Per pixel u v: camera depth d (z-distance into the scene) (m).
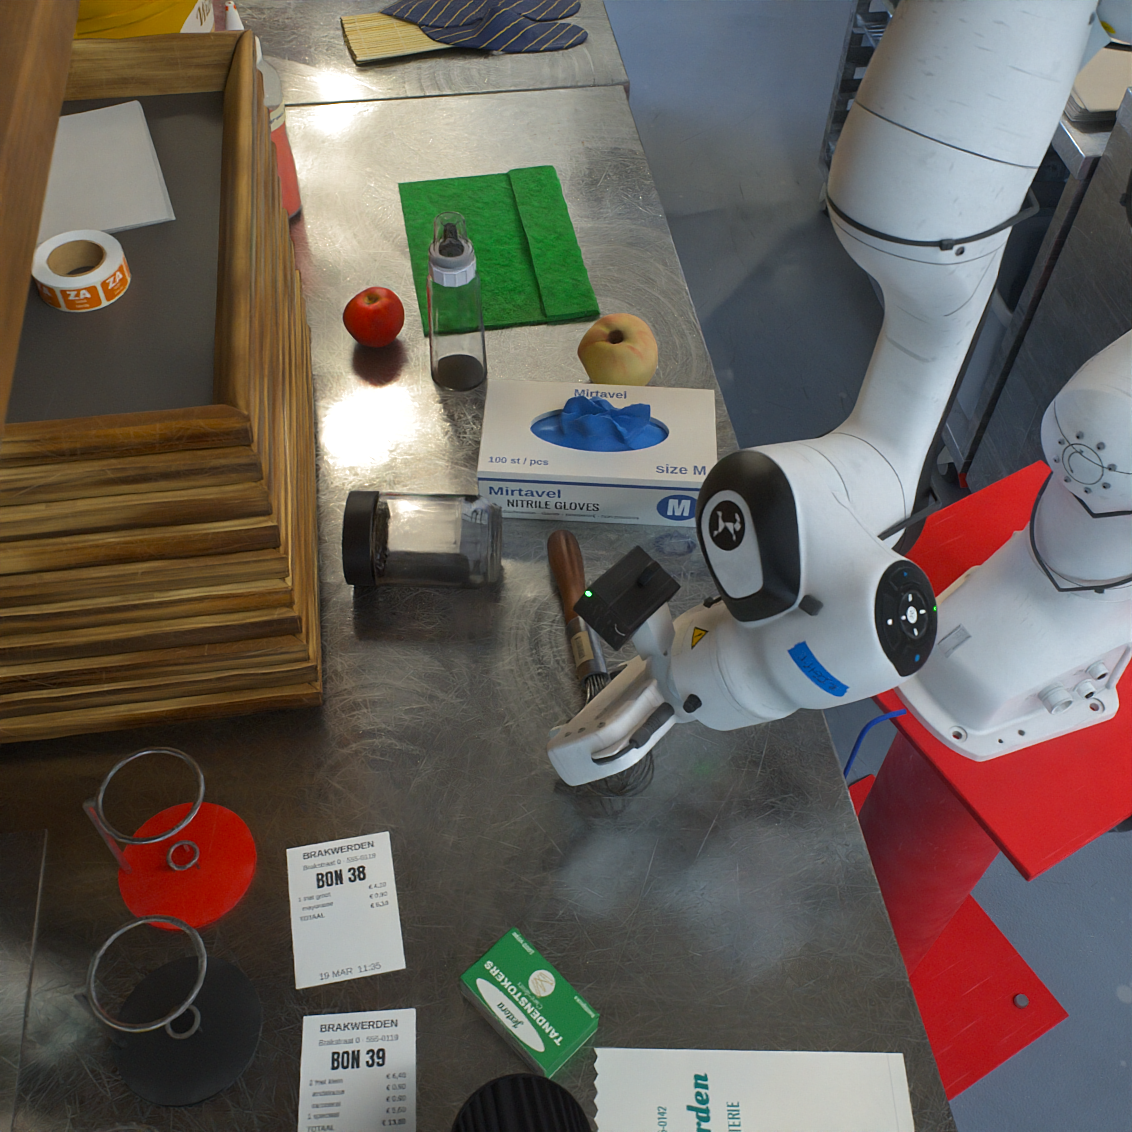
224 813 0.961
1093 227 1.755
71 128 0.971
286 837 0.955
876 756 2.027
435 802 0.976
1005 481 1.262
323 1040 0.861
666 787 0.988
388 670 1.051
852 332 2.664
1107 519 0.912
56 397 0.792
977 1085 1.712
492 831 0.962
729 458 0.799
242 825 0.955
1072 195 1.788
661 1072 0.852
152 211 0.908
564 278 1.357
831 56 3.349
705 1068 0.854
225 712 0.991
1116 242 1.703
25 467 0.752
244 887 0.925
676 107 3.183
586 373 1.279
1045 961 1.821
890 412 0.827
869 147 0.667
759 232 2.871
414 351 1.295
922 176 0.653
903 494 0.833
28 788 0.977
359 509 1.050
